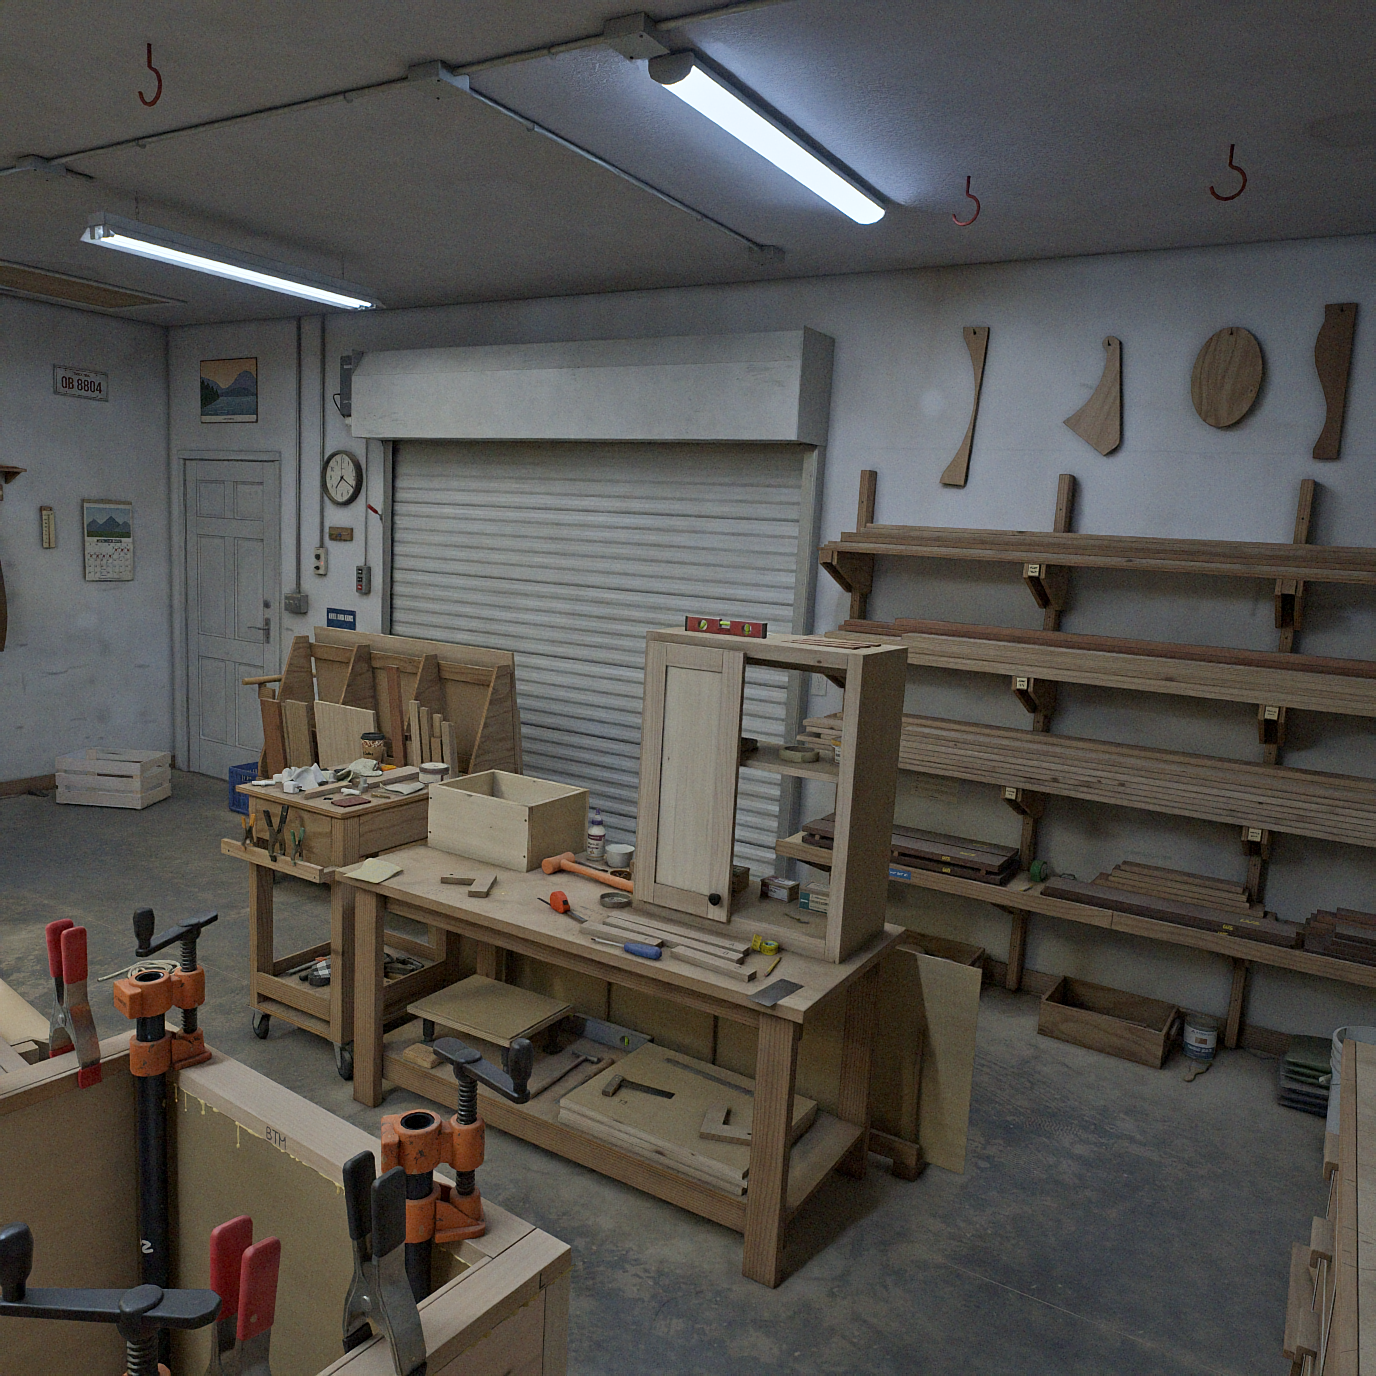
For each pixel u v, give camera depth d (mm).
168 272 5152
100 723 6721
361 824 3297
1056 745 3971
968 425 4246
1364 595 3619
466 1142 869
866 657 2548
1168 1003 3976
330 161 3376
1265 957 3494
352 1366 739
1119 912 3730
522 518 5406
